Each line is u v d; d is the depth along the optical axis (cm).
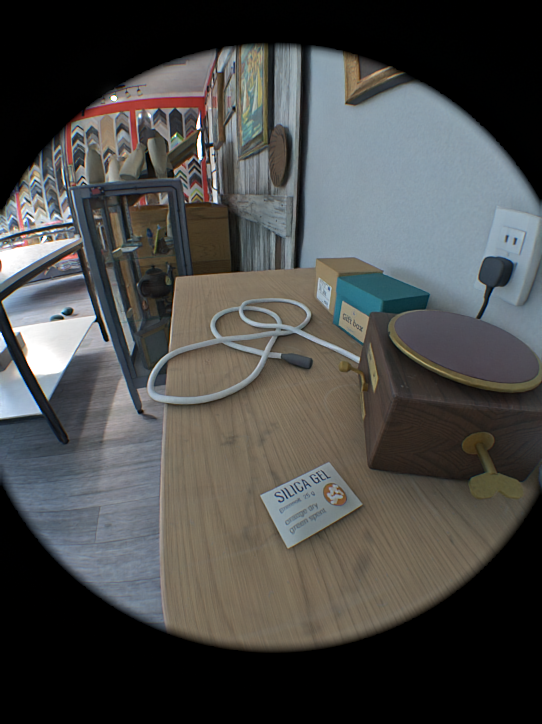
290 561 16.5
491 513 18.3
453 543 16.8
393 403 18.0
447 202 40.2
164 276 142.7
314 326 46.9
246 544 17.5
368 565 16.1
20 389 122.2
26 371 98.7
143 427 135.1
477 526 17.6
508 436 17.3
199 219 179.6
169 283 119.7
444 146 37.8
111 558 80.8
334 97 63.3
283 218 96.3
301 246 102.2
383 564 16.1
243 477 22.1
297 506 19.1
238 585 15.2
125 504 99.2
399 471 21.3
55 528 86.1
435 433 18.5
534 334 30.5
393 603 13.8
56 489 100.9
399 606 13.6
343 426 27.1
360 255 66.7
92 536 86.5
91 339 214.3
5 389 121.2
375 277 44.1
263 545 17.4
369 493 20.8
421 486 21.1
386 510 19.5
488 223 34.3
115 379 169.0
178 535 17.8
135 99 353.3
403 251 52.3
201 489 21.0
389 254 56.4
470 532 17.3
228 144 198.5
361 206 62.8
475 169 33.9
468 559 15.5
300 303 54.1
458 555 16.0
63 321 192.1
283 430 26.6
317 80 68.8
